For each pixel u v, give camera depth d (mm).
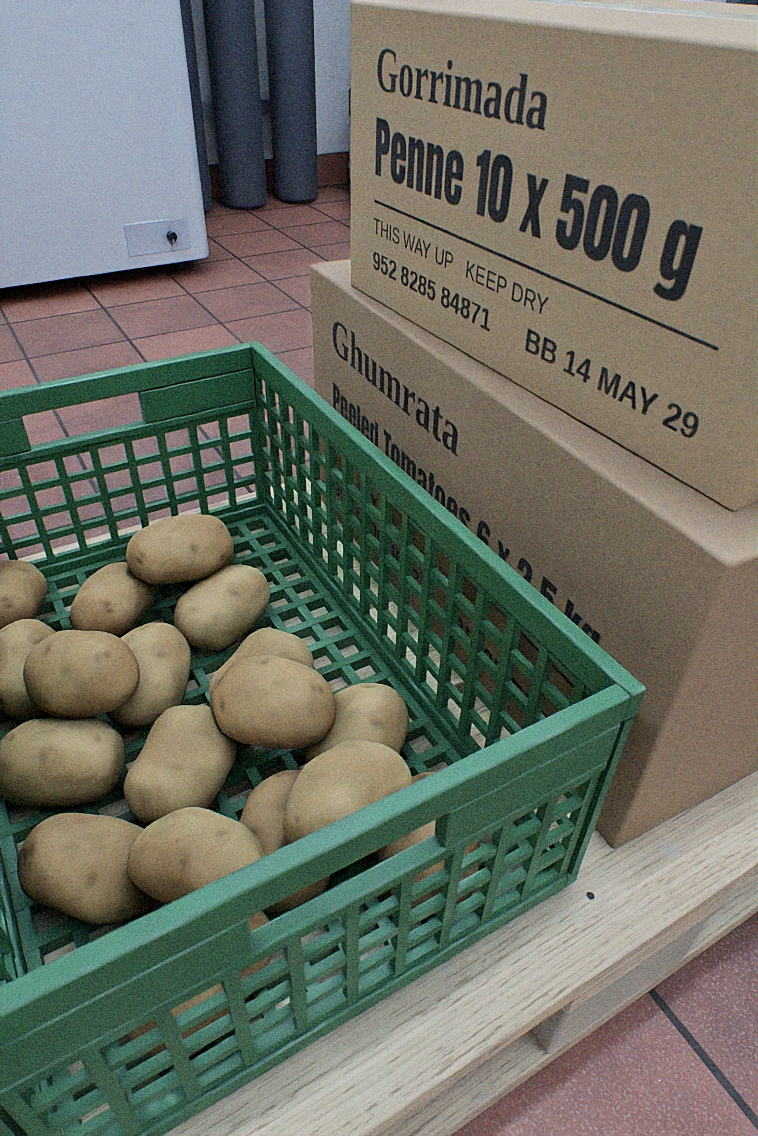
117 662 529
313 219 2278
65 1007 279
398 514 688
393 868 364
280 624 688
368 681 636
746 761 559
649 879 517
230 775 561
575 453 448
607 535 442
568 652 417
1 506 1091
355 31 538
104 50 1511
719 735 499
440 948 454
